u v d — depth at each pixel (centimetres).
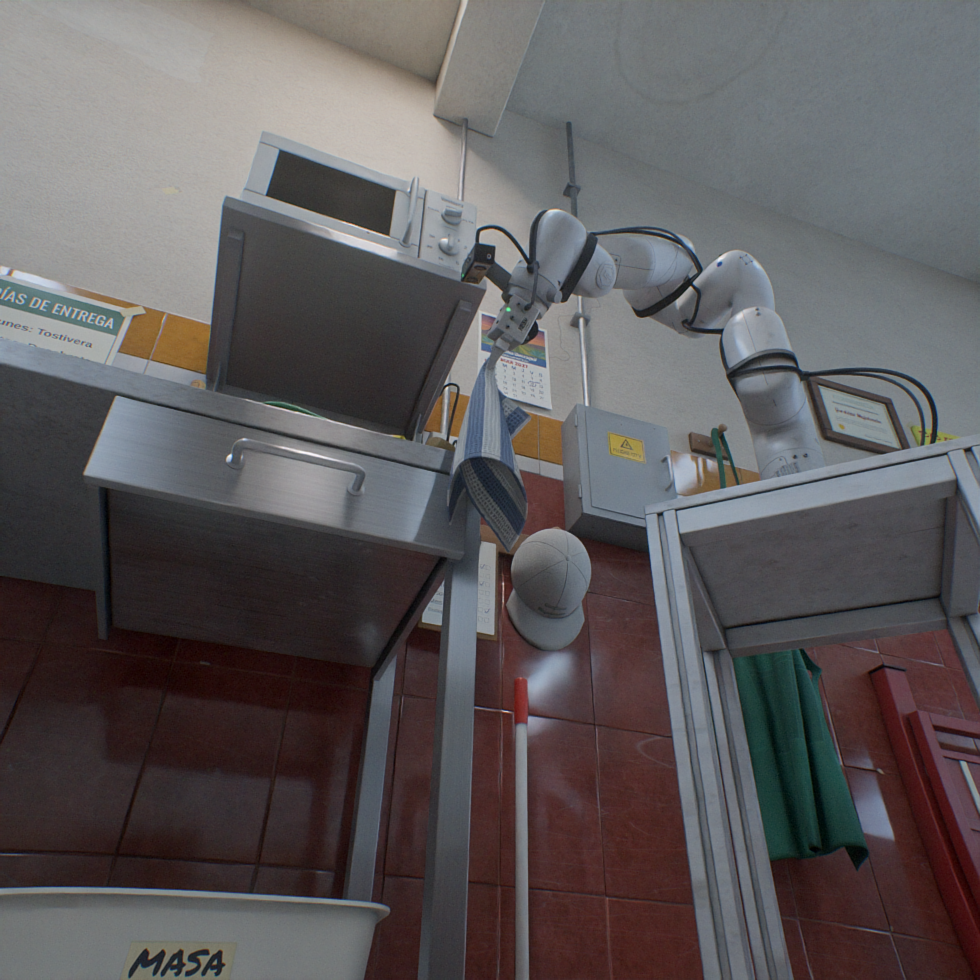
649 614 179.2
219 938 74.6
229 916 75.6
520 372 211.1
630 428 197.9
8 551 127.8
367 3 261.0
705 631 121.8
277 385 172.6
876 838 167.0
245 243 143.3
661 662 172.8
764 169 304.2
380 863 130.1
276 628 123.4
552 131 290.5
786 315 276.2
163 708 131.7
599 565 182.0
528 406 204.9
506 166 266.2
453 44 250.8
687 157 300.6
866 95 282.4
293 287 150.9
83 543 125.4
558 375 216.1
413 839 133.9
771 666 176.7
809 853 157.7
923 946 157.3
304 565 107.7
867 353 280.7
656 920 140.9
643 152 299.2
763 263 291.2
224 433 99.3
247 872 122.8
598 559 183.0
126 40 229.5
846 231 325.6
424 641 155.2
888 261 328.0
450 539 102.3
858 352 279.0
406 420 180.9
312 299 153.1
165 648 137.3
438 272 147.8
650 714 164.3
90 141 201.8
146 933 73.3
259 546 103.9
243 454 98.5
